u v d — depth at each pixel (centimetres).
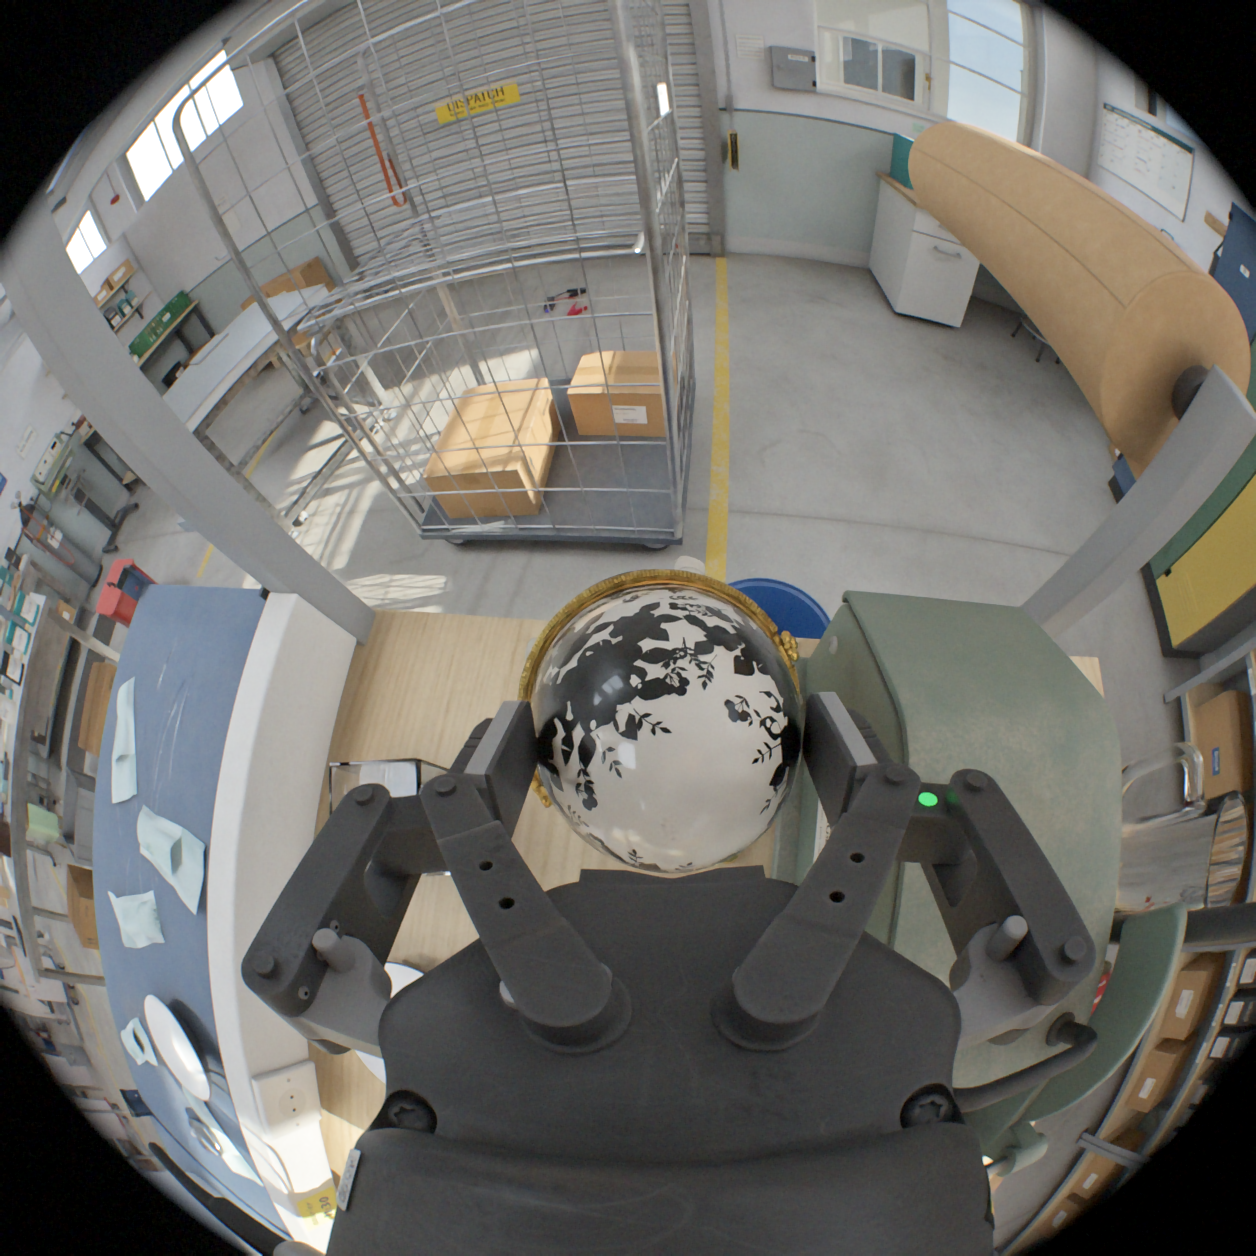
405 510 129.0
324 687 34.3
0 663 44.3
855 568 138.0
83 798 90.4
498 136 157.8
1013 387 169.6
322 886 6.5
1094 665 31.7
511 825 11.2
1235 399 5.9
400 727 37.2
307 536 170.8
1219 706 68.1
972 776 8.2
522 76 118.7
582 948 5.2
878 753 10.6
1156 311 8.5
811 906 5.8
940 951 11.4
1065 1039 7.1
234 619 38.3
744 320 196.6
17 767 45.2
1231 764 55.0
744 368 180.3
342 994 5.0
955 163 19.6
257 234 184.6
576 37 94.7
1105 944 9.2
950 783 8.4
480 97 129.0
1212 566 73.3
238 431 227.7
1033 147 87.0
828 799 11.1
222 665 36.2
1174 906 6.2
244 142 99.4
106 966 19.3
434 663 39.2
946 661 18.0
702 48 98.9
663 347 74.5
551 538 135.0
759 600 103.6
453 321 134.1
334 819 8.2
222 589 40.4
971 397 166.7
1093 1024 7.1
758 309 200.6
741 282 214.5
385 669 39.5
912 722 15.2
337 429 199.7
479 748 11.1
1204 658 97.1
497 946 5.3
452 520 139.9
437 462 123.9
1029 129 76.6
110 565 209.1
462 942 29.5
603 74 120.9
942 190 23.6
